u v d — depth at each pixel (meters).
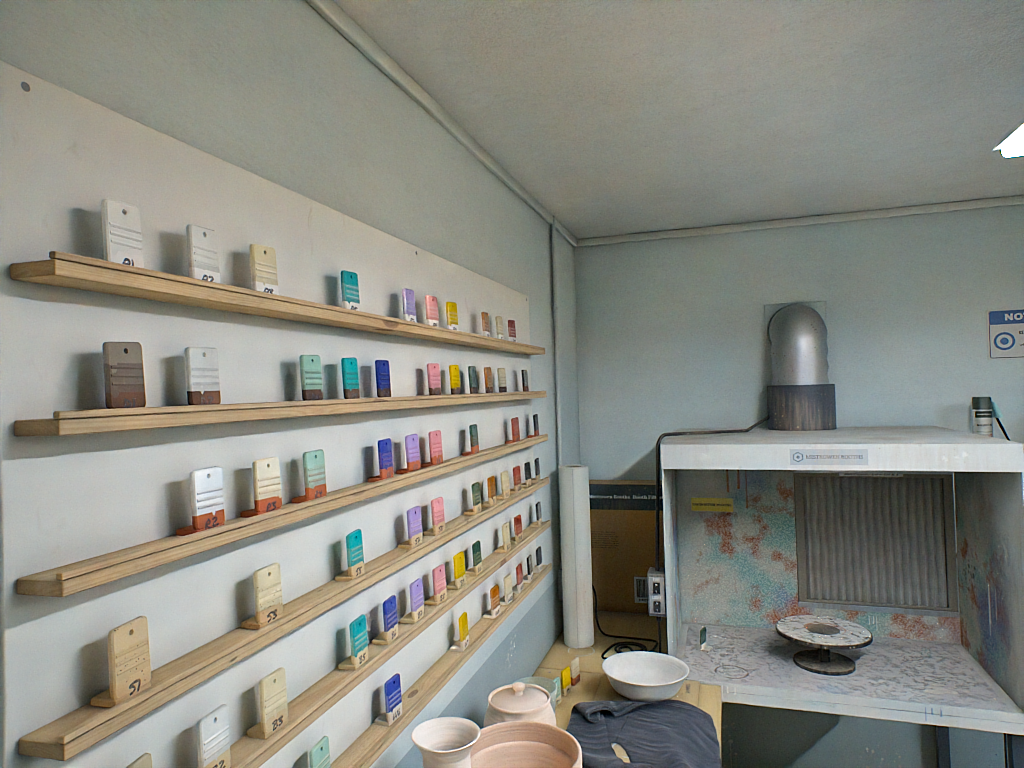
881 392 2.598
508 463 1.923
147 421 0.664
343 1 1.115
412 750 1.330
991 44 1.335
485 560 1.686
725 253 2.765
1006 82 1.510
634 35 1.249
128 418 0.643
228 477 0.843
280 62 0.996
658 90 1.484
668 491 2.237
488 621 1.642
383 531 1.215
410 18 1.171
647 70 1.388
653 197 2.322
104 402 0.680
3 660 0.582
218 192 0.843
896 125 1.739
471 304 1.679
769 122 1.687
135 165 0.725
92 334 0.669
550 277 2.526
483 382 1.744
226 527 0.763
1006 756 2.374
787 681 2.074
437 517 1.356
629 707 1.818
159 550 0.674
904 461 1.878
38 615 0.610
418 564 1.347
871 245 2.609
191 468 0.786
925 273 2.555
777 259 2.707
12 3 0.622
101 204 0.648
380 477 1.143
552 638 2.385
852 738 2.627
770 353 2.715
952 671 2.120
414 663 1.317
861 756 2.618
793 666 2.182
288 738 0.858
